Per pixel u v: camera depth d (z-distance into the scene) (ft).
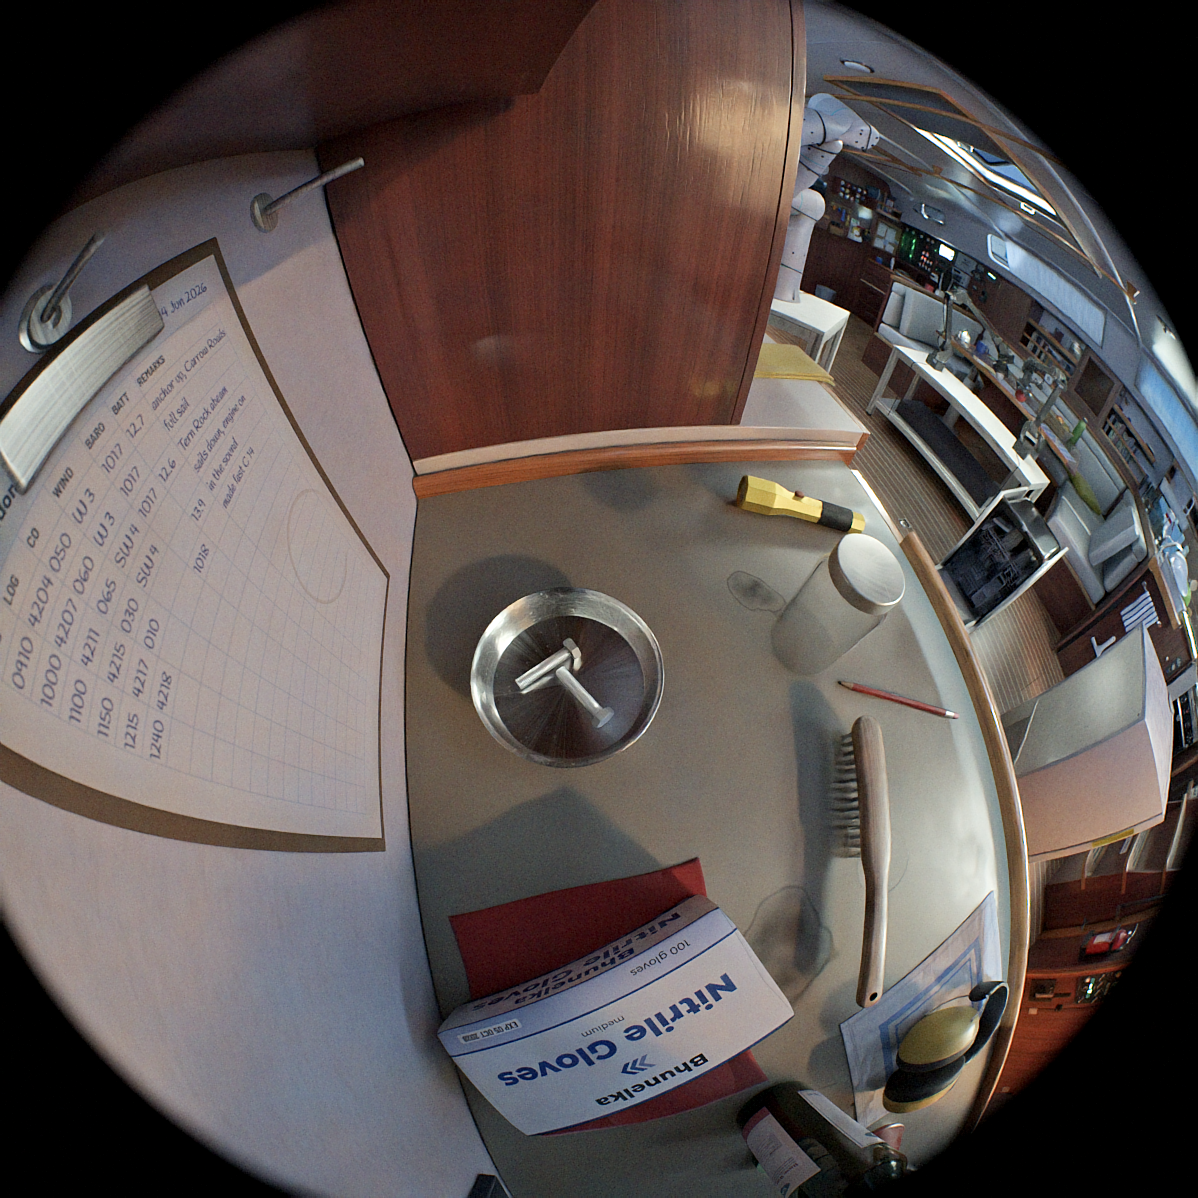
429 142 0.505
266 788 0.444
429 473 1.530
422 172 0.584
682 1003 0.551
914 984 0.563
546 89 0.410
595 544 1.399
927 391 6.840
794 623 1.230
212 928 0.242
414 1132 0.256
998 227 2.753
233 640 0.443
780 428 1.565
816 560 1.356
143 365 0.228
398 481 1.331
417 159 0.543
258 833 0.396
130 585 0.258
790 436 1.609
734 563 1.351
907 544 1.352
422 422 1.326
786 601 1.272
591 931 0.810
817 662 1.159
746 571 1.334
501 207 0.733
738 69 0.296
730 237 0.851
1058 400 4.357
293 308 0.583
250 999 0.224
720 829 0.934
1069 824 1.458
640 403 1.414
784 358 1.886
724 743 1.052
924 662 1.132
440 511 1.500
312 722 0.614
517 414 1.382
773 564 1.348
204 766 0.333
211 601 0.404
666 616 1.255
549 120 0.506
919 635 1.187
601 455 1.529
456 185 0.645
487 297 0.978
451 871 0.890
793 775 0.991
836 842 0.879
